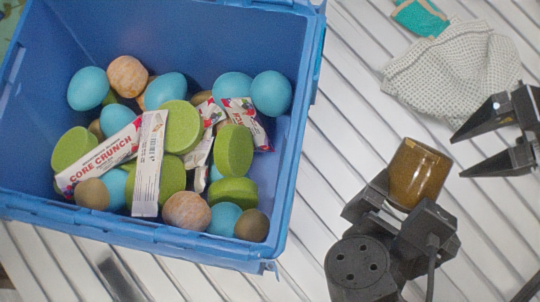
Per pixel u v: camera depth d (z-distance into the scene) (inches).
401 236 18.94
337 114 33.51
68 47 27.78
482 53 33.28
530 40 34.37
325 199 31.40
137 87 29.27
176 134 27.42
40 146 26.51
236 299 29.74
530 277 29.47
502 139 32.43
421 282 29.70
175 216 25.97
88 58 30.40
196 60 28.80
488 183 31.37
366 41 34.54
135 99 33.51
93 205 25.58
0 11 28.52
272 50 26.14
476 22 34.64
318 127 32.83
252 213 26.21
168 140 27.41
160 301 29.78
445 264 29.96
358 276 16.89
